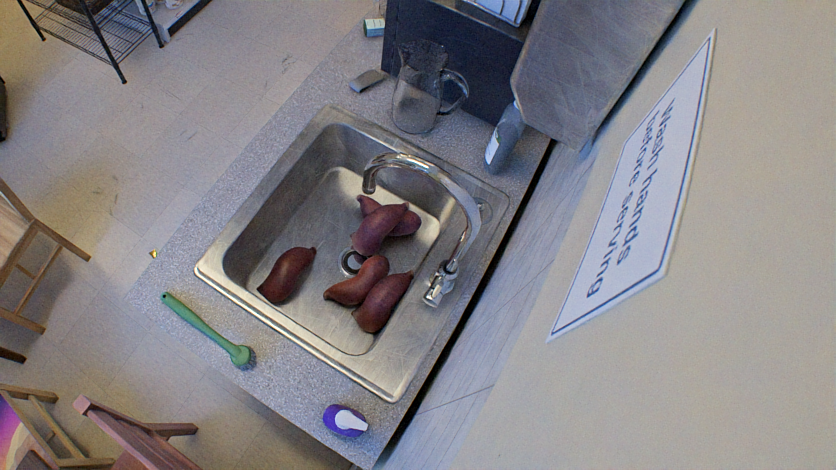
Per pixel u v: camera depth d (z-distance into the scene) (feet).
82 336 6.084
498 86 3.298
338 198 4.110
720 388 0.390
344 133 3.832
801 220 0.374
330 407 2.638
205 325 3.009
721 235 0.534
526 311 1.549
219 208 3.460
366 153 3.887
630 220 0.932
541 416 0.857
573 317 0.987
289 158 3.611
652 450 0.448
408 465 1.992
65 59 8.215
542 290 1.483
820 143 0.382
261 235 3.695
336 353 3.025
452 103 3.738
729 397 0.369
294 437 5.577
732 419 0.349
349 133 3.803
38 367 5.902
